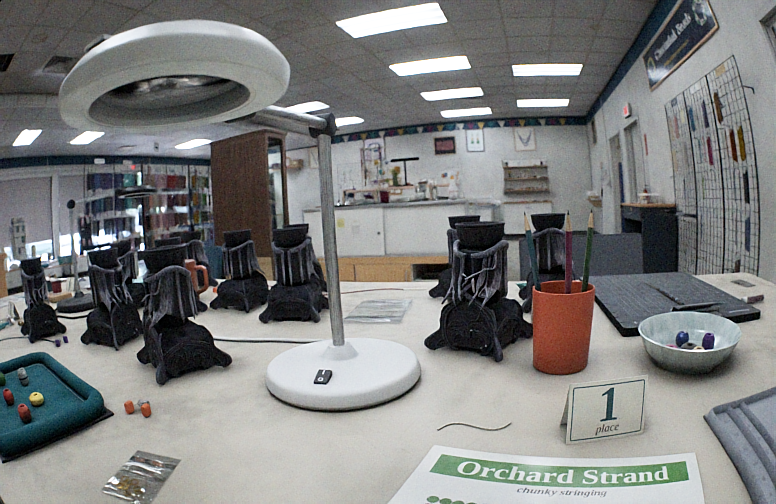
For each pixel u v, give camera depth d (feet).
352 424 1.093
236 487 0.754
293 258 2.236
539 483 0.722
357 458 0.913
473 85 22.405
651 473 0.632
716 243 8.314
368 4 11.623
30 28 5.269
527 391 1.207
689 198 10.284
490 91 23.761
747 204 6.252
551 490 0.687
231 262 2.509
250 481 0.787
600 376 1.217
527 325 1.708
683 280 2.214
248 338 1.877
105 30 8.521
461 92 24.110
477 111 29.754
